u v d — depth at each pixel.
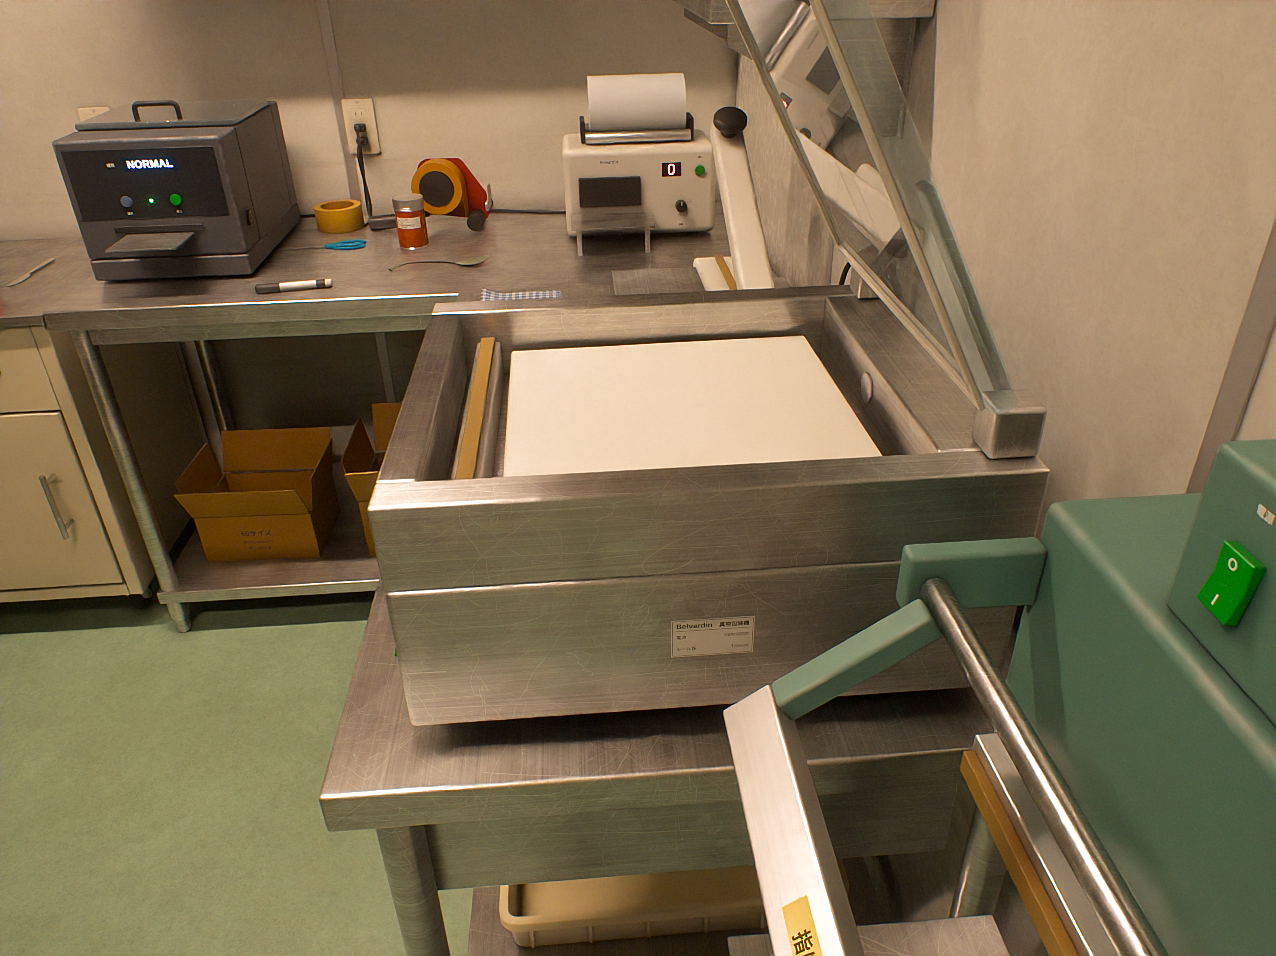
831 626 0.716
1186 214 0.598
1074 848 0.374
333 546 2.193
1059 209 0.754
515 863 0.833
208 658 2.040
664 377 0.901
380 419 2.269
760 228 1.316
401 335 2.404
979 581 0.533
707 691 0.740
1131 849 0.460
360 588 2.083
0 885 1.559
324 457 2.158
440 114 2.142
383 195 2.223
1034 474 0.659
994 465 0.665
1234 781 0.382
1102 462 0.712
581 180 1.931
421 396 0.783
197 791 1.722
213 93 2.084
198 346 2.308
